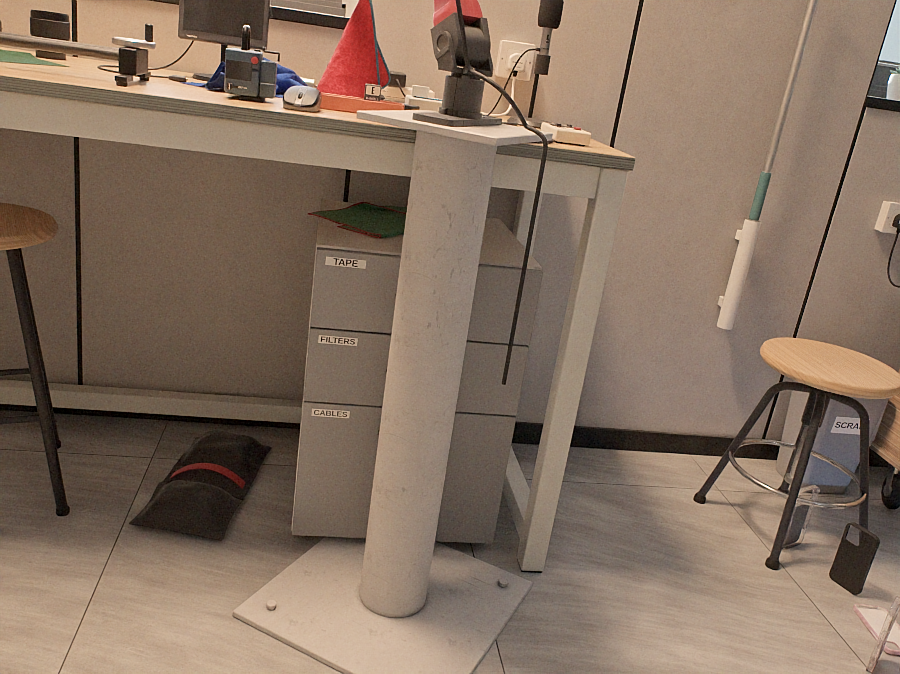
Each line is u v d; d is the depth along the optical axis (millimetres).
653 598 1708
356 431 1620
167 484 1766
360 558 1677
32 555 1562
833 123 2099
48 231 1561
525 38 1925
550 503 1675
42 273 1975
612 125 2026
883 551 2024
